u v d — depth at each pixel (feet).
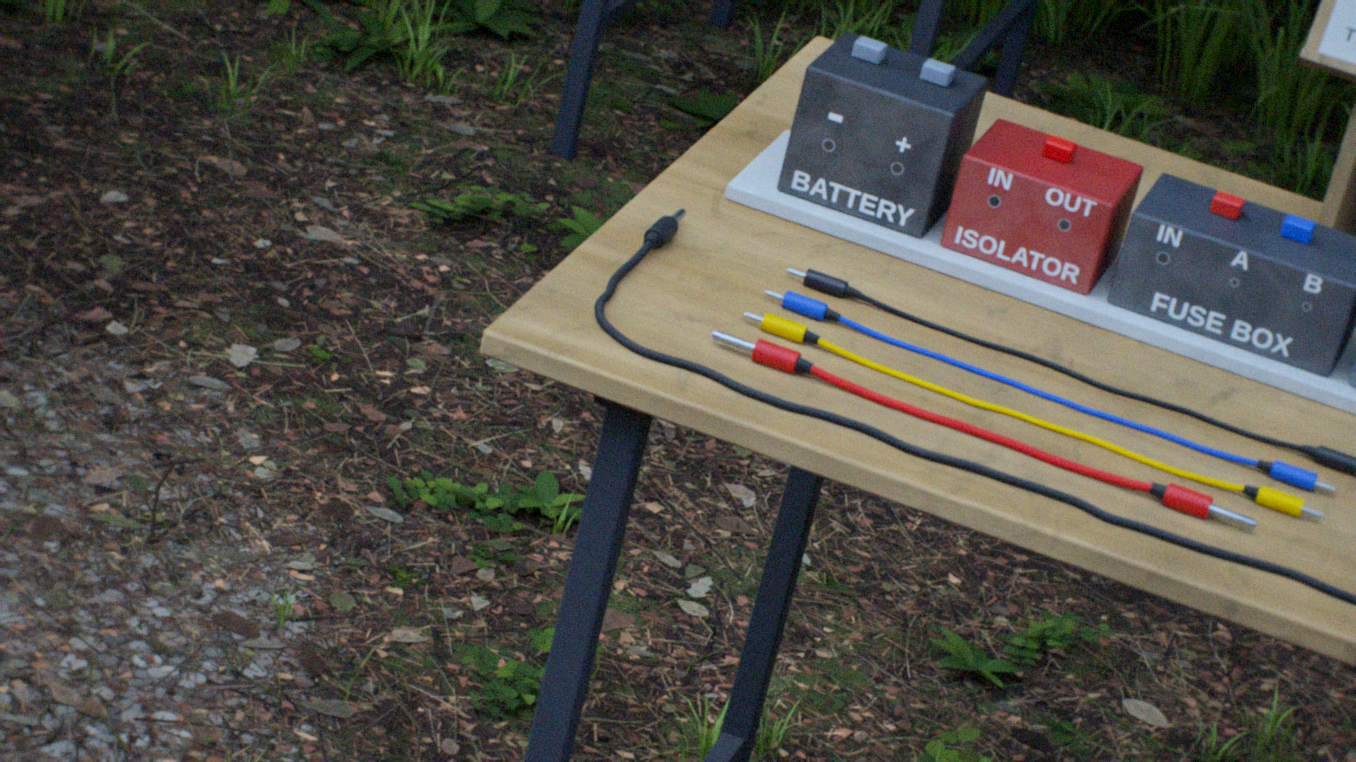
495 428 12.944
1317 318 8.372
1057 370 8.239
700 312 8.115
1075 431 7.959
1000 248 8.559
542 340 7.828
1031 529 7.567
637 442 7.936
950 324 8.340
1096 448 7.940
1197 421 8.167
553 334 7.865
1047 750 11.826
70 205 13.784
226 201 14.084
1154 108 16.877
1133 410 8.147
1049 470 7.799
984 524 7.597
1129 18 18.131
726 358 7.941
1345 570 7.684
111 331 12.975
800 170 8.652
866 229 8.607
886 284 8.457
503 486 12.470
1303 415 8.314
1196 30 17.087
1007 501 7.632
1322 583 7.567
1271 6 17.552
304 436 12.594
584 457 12.900
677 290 8.190
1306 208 9.423
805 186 8.662
